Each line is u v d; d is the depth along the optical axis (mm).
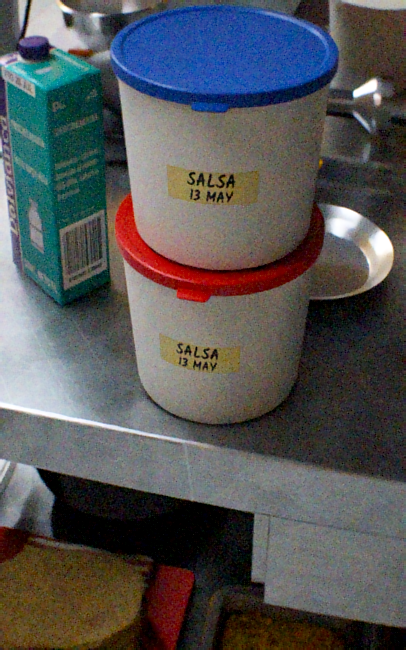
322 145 1087
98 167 797
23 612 1006
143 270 652
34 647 982
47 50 773
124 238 676
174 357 684
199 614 1087
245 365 682
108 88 1093
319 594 765
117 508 1216
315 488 690
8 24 1169
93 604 1019
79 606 1017
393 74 1178
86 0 1336
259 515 767
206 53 619
